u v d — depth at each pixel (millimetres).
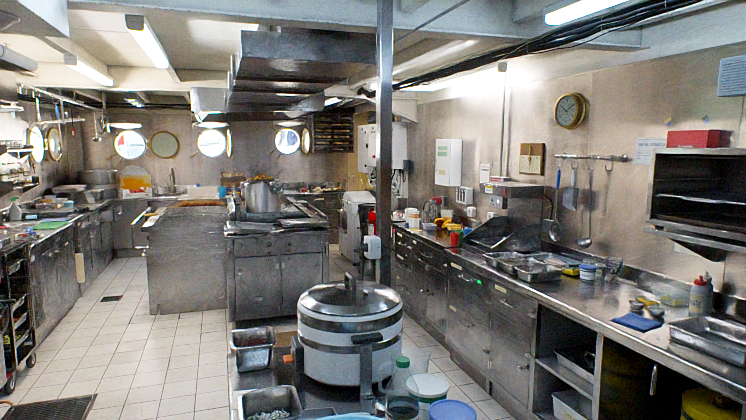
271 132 8033
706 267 2334
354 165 8555
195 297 4760
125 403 3117
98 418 2949
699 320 2036
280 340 4101
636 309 2299
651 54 2582
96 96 6749
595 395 2231
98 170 7256
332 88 5250
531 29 2420
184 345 4007
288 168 8198
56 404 3121
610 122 2862
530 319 2678
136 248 4544
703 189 2198
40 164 5950
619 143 2804
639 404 2294
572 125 3121
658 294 2543
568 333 2706
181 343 4048
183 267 4687
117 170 7051
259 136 7982
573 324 2709
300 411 1245
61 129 6808
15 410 3053
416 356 3806
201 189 7792
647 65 2606
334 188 8129
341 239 7138
